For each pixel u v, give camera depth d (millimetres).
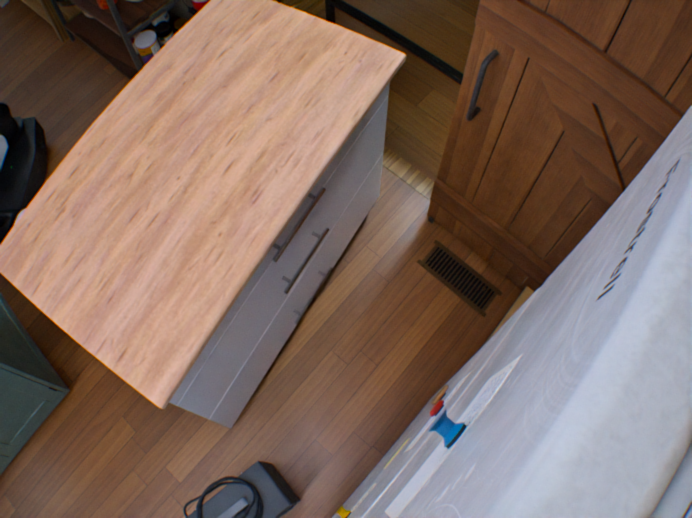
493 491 175
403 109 2242
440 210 1940
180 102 1228
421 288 1954
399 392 1821
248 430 1779
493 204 1658
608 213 470
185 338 1022
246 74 1254
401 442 1233
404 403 1808
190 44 1300
